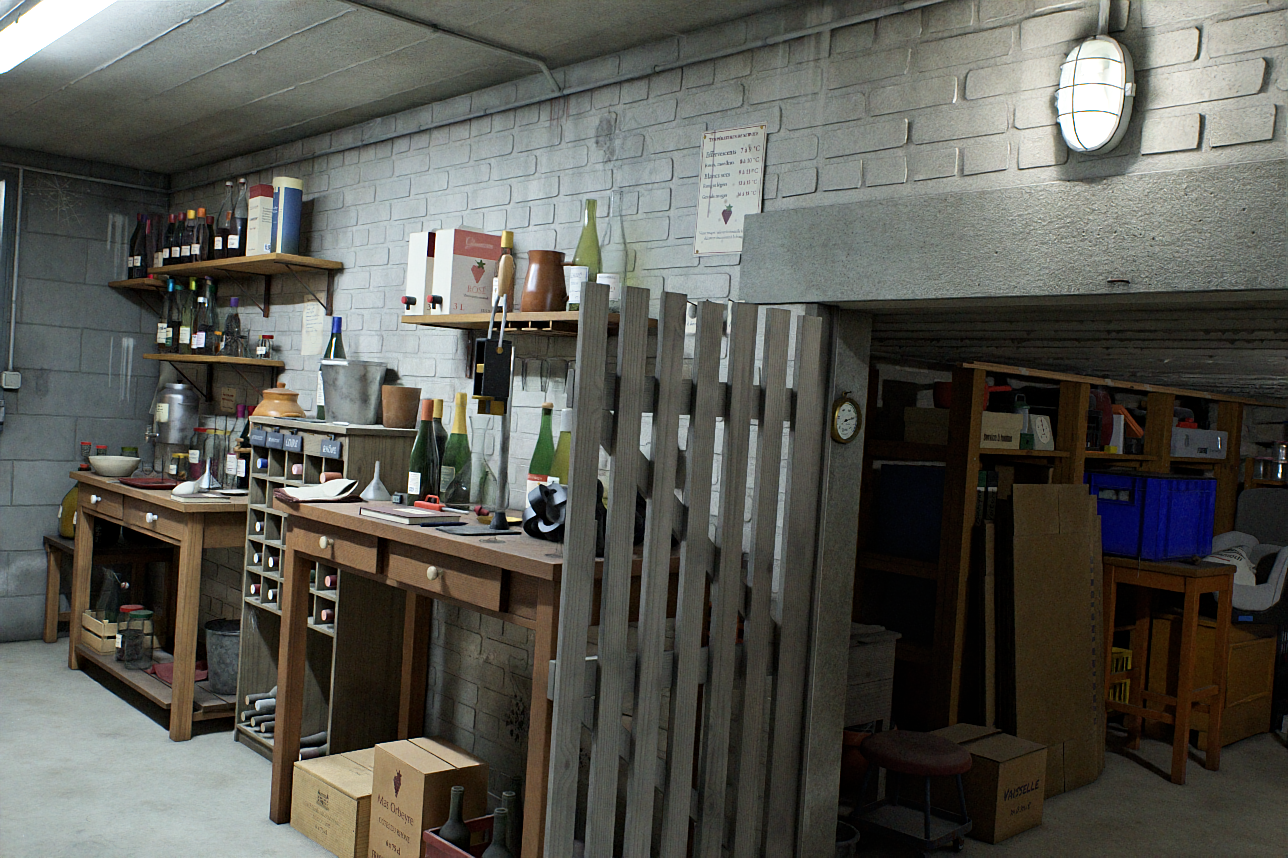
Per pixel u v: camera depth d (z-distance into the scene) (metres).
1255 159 1.867
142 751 3.731
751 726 2.413
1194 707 4.384
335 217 4.191
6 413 5.015
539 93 3.302
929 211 2.310
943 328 2.991
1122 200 2.017
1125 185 2.014
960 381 3.846
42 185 5.057
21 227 5.011
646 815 2.262
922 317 2.687
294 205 4.053
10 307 5.001
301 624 3.198
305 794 3.132
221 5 2.893
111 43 3.289
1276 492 5.280
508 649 3.315
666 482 2.245
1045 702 3.877
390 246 3.899
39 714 4.052
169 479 4.444
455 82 3.466
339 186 4.179
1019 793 3.492
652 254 2.923
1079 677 4.041
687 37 2.858
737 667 2.406
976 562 4.037
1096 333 2.834
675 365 2.242
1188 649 4.107
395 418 3.559
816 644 2.644
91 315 5.223
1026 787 3.522
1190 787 4.097
